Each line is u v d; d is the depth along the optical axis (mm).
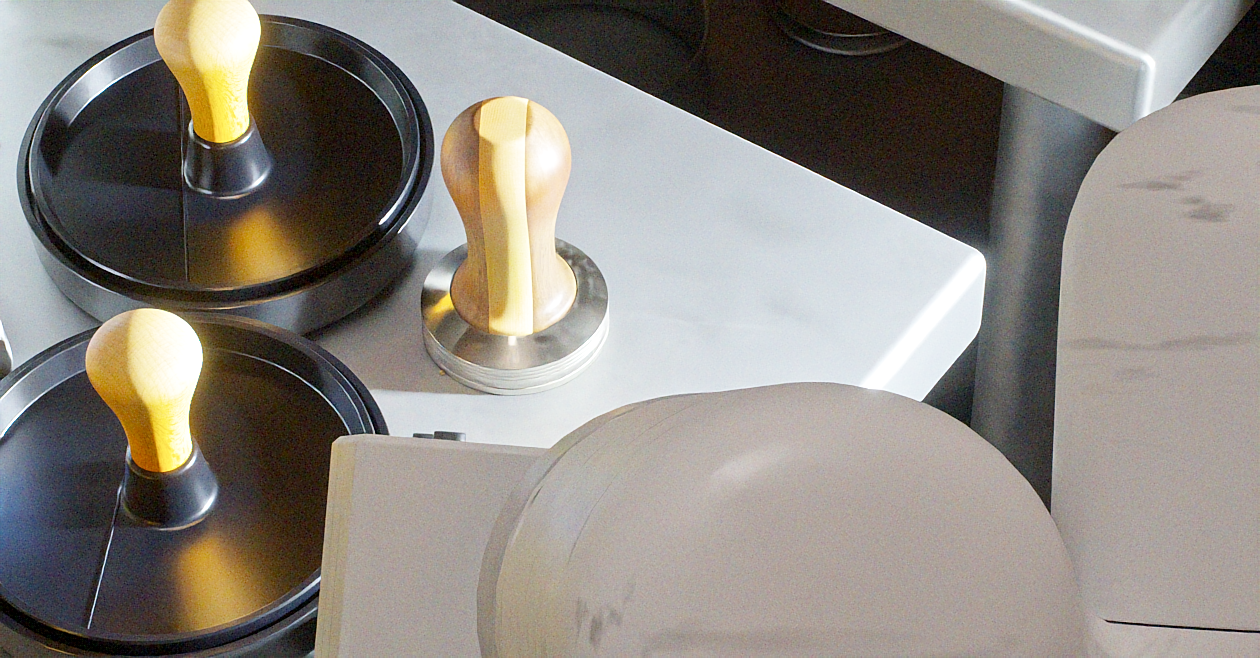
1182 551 466
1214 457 464
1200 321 467
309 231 1021
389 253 1015
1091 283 484
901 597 450
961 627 452
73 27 1113
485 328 997
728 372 1008
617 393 1003
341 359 1013
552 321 999
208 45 983
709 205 1055
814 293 1029
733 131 1990
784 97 2008
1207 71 2019
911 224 1048
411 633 589
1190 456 466
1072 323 489
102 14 1117
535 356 995
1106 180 487
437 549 590
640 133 1076
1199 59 1138
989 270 1287
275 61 1071
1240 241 465
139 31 1111
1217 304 466
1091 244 485
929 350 1030
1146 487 471
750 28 2049
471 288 998
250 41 989
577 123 1080
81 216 1026
